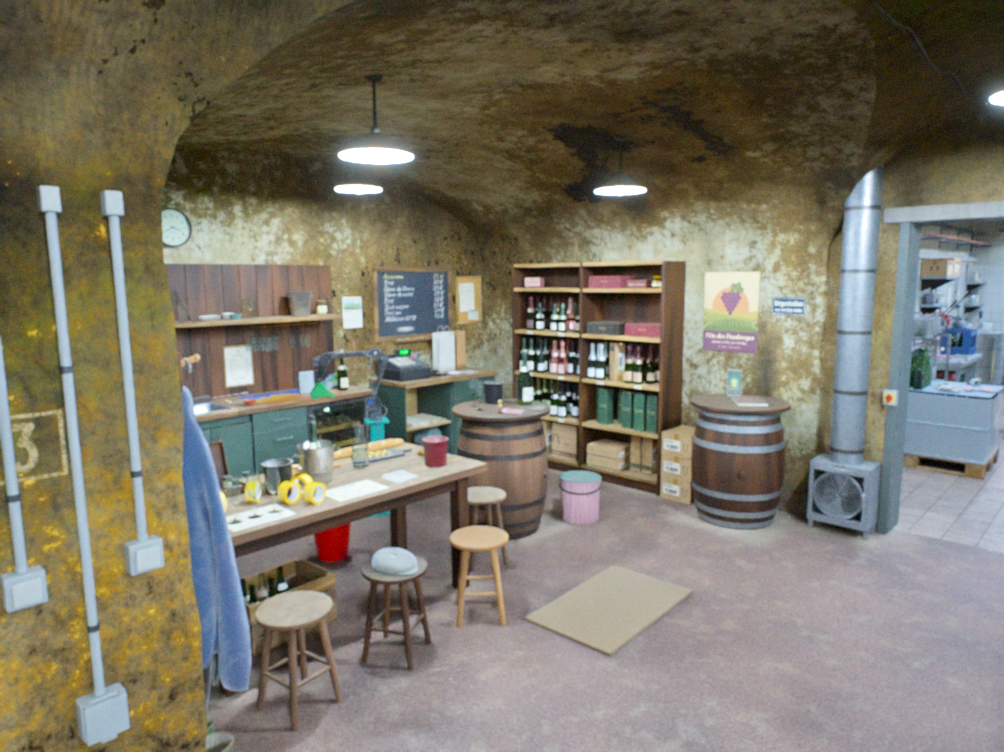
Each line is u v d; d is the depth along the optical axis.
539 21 2.429
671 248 5.767
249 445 4.975
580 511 5.081
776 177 4.686
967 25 2.885
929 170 4.438
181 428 1.676
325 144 5.023
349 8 1.746
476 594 3.612
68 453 1.500
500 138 4.768
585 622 3.620
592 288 6.060
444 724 2.827
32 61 1.291
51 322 1.454
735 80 3.441
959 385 6.665
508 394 7.302
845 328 4.664
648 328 5.699
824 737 2.726
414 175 6.065
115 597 1.599
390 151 3.222
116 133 1.459
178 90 1.496
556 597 3.941
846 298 4.639
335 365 6.140
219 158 5.217
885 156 4.356
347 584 4.133
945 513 5.266
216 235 5.261
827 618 3.673
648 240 5.887
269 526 3.023
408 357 6.420
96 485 1.546
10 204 1.384
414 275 6.683
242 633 1.849
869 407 4.840
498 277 7.217
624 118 4.112
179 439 1.677
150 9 1.357
